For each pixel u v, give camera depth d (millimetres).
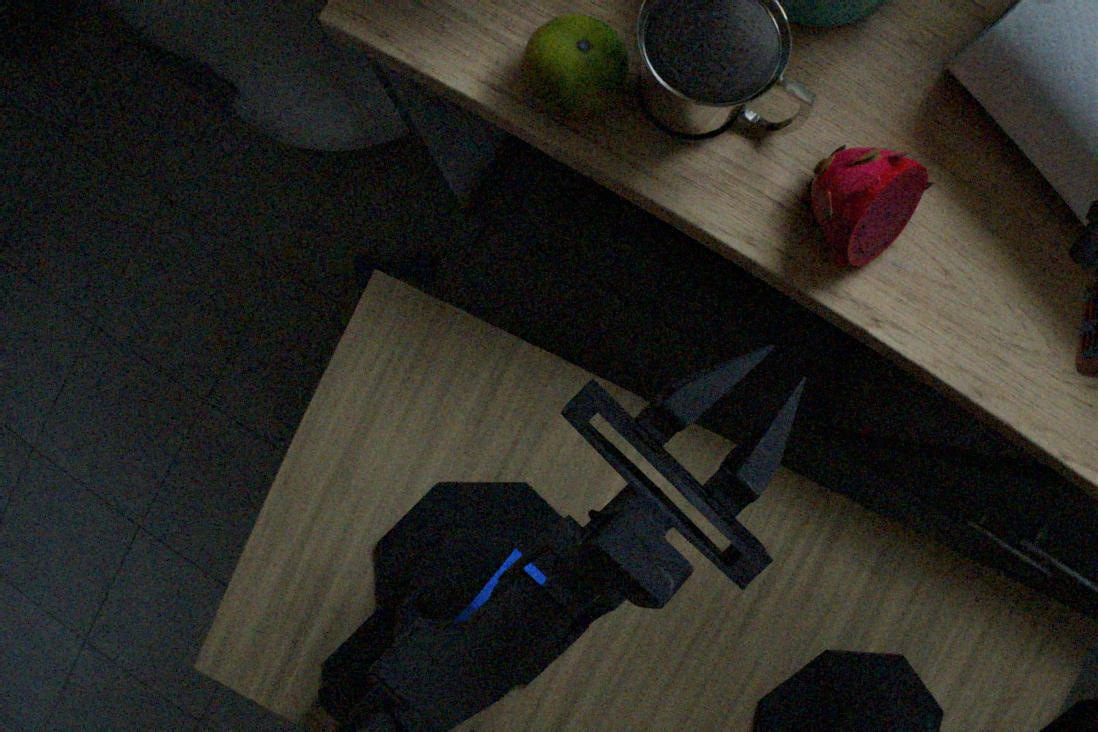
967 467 894
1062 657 772
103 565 1501
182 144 1511
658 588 369
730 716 774
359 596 777
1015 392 619
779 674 774
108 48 1514
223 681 777
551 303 1503
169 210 1509
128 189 1510
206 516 1501
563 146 623
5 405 1506
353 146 1410
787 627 774
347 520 778
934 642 773
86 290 1508
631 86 624
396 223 1506
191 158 1510
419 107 932
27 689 1499
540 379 779
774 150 623
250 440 1503
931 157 622
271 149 1509
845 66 623
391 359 780
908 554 775
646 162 623
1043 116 531
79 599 1501
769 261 622
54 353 1507
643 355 1501
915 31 623
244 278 1507
